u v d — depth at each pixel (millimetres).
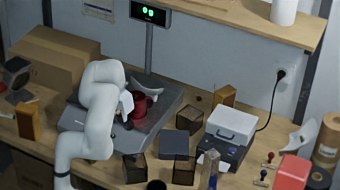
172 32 2373
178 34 2365
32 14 2705
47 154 2054
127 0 2391
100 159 1640
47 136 2133
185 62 2427
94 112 1595
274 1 1876
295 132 2185
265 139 2198
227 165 2007
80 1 2516
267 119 2298
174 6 1977
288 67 2169
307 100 2189
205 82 2436
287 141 2195
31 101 2094
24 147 2085
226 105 2219
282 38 1846
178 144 2095
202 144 2047
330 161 2105
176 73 2484
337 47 2055
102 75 1717
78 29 2615
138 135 2055
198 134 2200
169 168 2040
